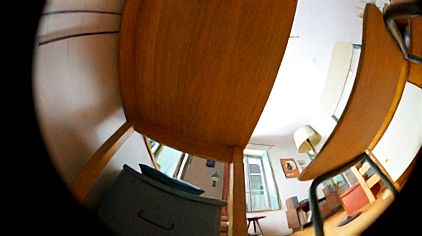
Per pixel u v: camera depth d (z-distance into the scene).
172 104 0.409
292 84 2.828
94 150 0.159
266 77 0.373
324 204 0.891
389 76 0.091
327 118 3.202
